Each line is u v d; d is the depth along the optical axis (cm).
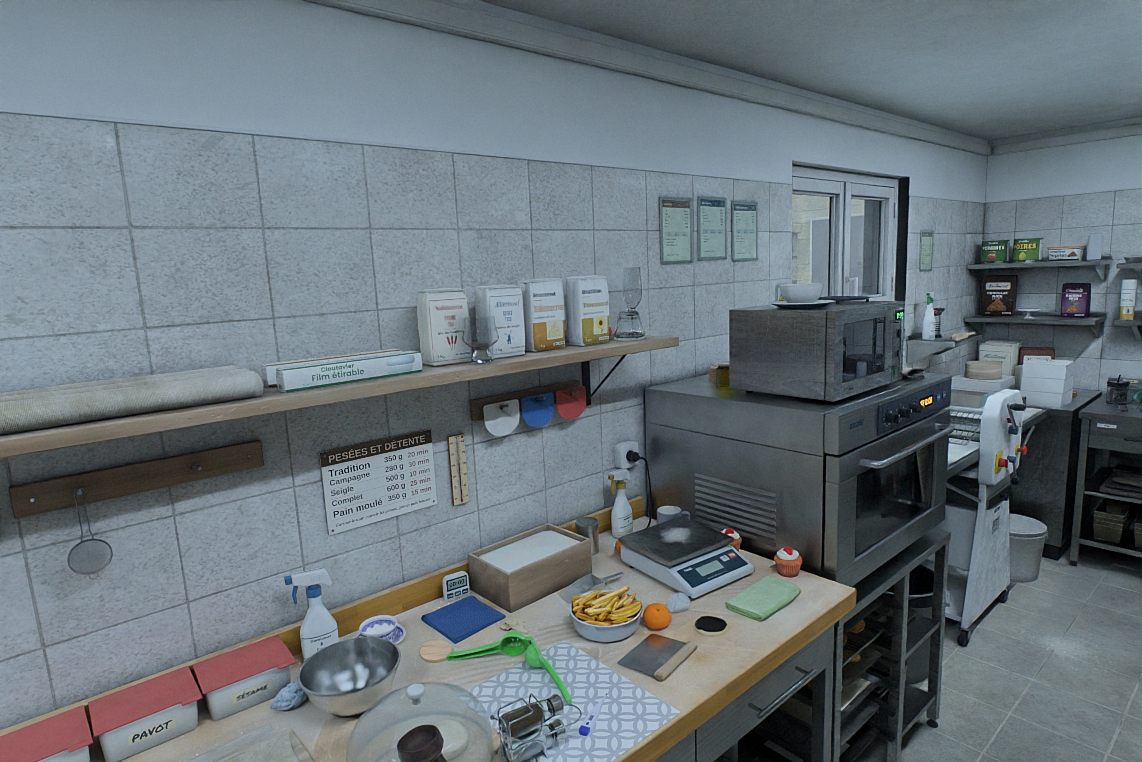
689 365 243.7
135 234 127.9
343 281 155.8
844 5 187.3
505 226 184.4
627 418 224.5
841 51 228.3
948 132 379.5
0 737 117.4
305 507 155.0
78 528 126.3
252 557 148.1
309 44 146.0
